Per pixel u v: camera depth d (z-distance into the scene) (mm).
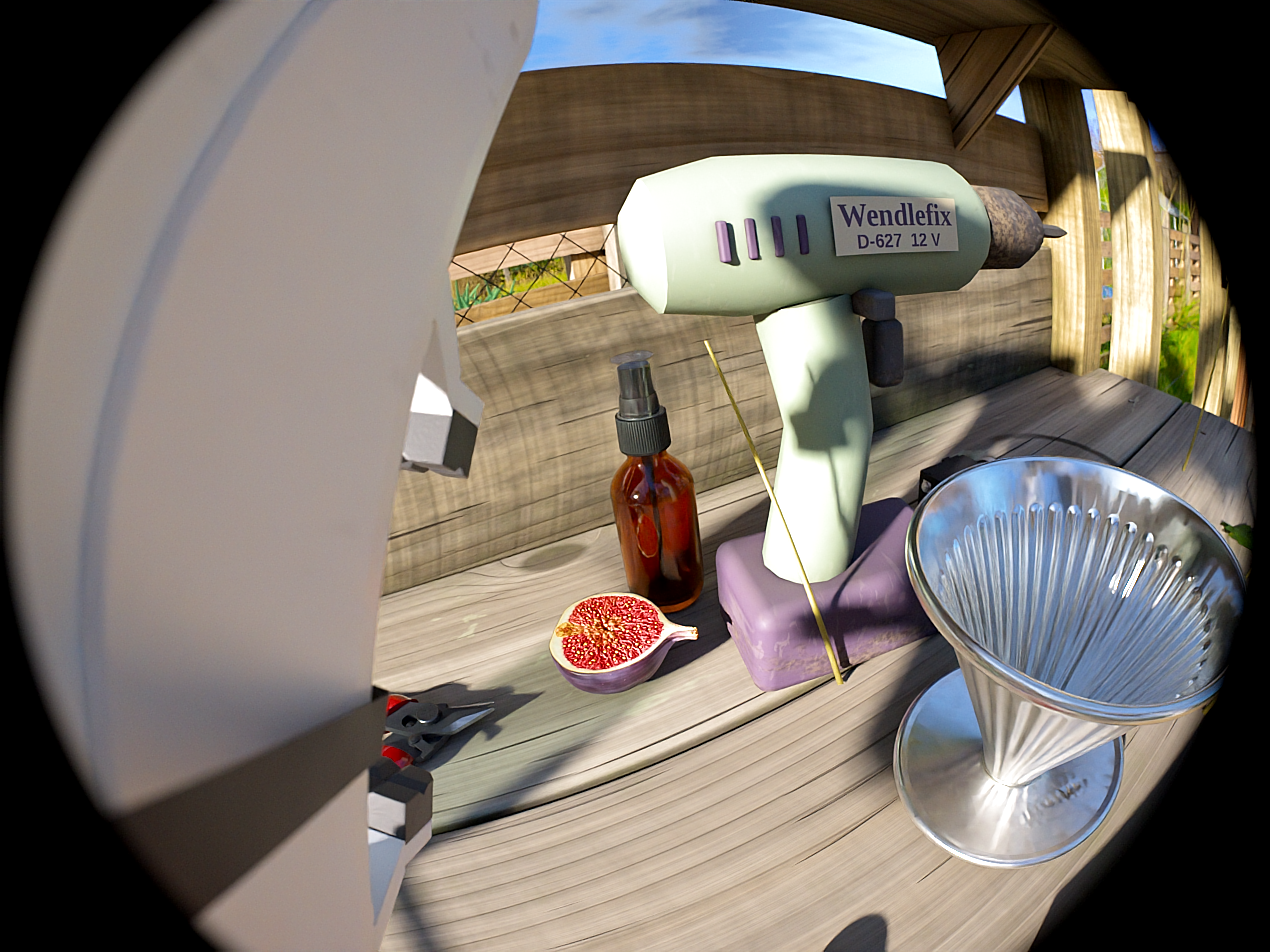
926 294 398
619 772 198
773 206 144
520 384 312
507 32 55
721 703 219
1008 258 173
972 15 240
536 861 161
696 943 125
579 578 317
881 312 158
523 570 332
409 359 53
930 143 351
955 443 386
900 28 306
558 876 155
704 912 135
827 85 306
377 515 51
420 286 52
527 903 145
